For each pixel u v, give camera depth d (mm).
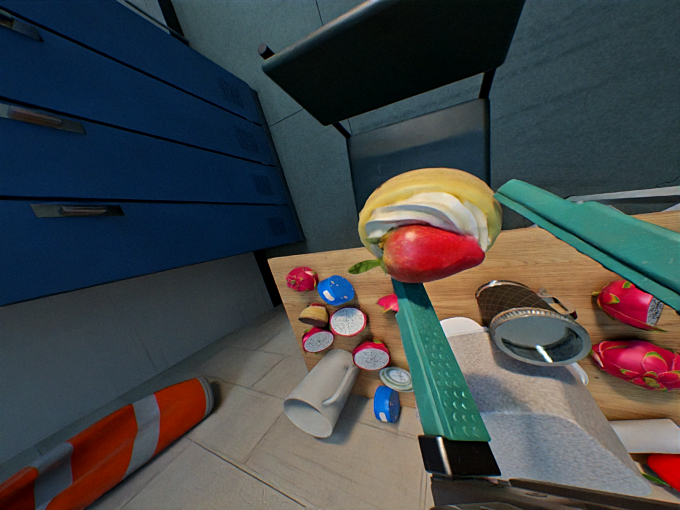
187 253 786
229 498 455
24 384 705
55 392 753
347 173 1216
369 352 516
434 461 69
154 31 829
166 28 1313
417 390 89
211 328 1245
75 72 616
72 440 507
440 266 97
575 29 728
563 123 802
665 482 367
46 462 463
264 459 523
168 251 735
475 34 336
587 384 391
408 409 590
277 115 1301
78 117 611
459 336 442
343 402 497
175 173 800
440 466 67
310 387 489
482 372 338
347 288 524
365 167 702
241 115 1141
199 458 555
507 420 272
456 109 559
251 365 936
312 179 1322
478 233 94
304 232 1464
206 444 592
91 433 529
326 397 471
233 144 1059
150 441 554
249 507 433
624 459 244
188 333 1139
